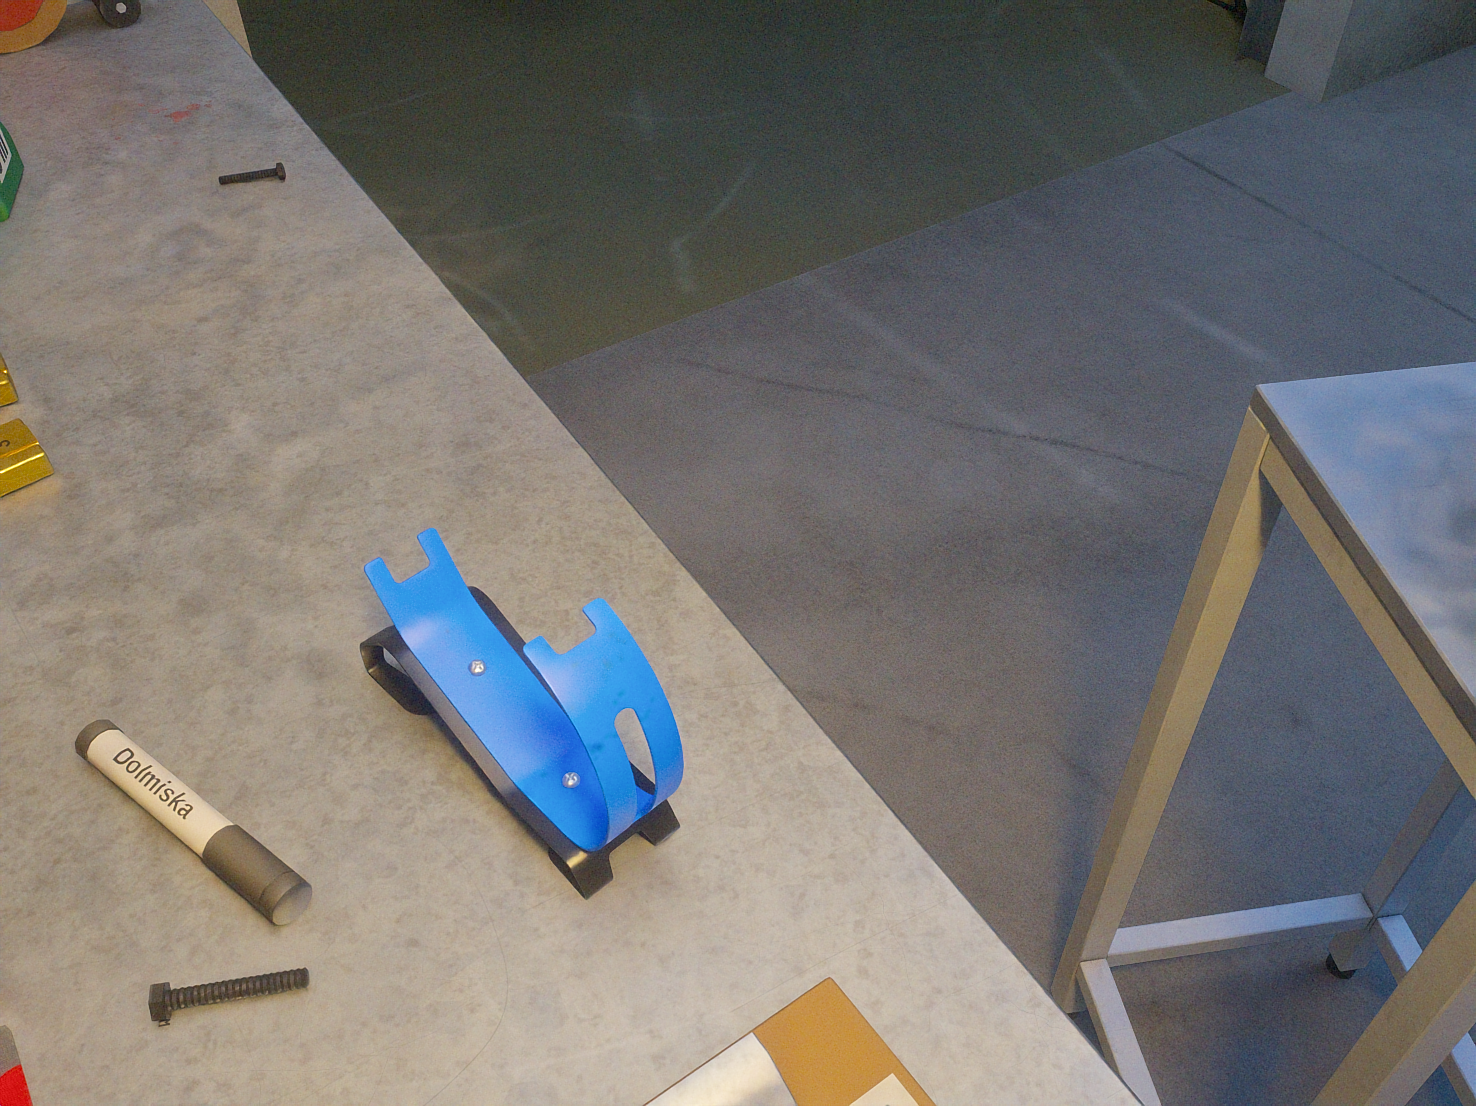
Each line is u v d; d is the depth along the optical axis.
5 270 0.845
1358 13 2.650
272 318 0.805
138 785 0.547
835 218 2.472
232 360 0.776
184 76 1.034
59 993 0.500
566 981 0.502
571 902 0.525
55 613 0.636
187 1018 0.493
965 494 1.938
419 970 0.505
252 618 0.633
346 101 2.817
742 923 0.518
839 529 1.889
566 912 0.522
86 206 0.899
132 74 1.037
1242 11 2.989
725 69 2.906
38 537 0.673
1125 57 2.929
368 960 0.508
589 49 2.982
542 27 3.065
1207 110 2.754
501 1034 0.487
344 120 2.758
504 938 0.514
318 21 3.098
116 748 0.558
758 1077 0.461
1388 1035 0.750
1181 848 1.517
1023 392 2.104
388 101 2.815
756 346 2.196
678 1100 0.454
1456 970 0.680
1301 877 1.489
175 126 0.977
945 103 2.786
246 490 0.697
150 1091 0.474
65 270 0.844
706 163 2.619
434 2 3.167
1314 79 2.758
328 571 0.655
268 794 0.562
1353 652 1.720
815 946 0.511
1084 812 1.552
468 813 0.555
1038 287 2.308
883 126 2.719
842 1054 0.477
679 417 2.068
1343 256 2.367
